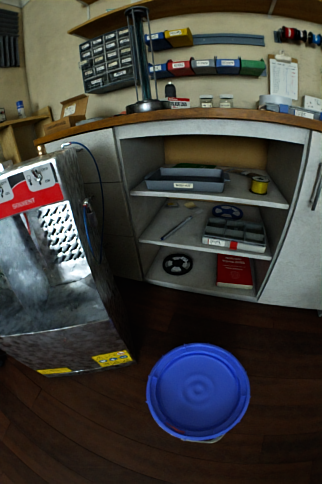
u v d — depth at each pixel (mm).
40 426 438
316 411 390
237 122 429
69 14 517
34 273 499
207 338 784
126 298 1021
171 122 489
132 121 495
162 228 907
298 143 431
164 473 325
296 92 574
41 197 308
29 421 444
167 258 1097
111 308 527
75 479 271
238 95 718
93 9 497
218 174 765
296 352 638
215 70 611
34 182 288
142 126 522
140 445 424
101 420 504
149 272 1030
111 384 635
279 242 607
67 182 341
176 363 505
